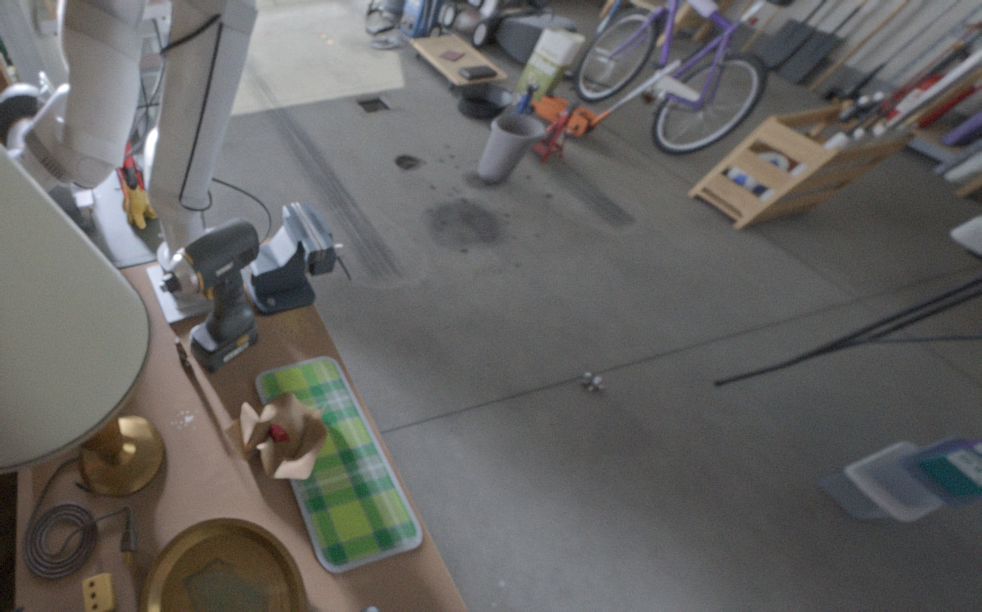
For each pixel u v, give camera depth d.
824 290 1.795
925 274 1.826
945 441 1.176
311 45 3.411
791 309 1.744
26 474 0.583
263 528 0.513
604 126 2.582
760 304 1.765
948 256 1.881
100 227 0.940
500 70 3.049
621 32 3.363
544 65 2.596
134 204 0.876
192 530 0.516
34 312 0.227
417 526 0.523
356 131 2.645
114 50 0.382
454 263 1.964
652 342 1.677
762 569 1.218
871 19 2.478
